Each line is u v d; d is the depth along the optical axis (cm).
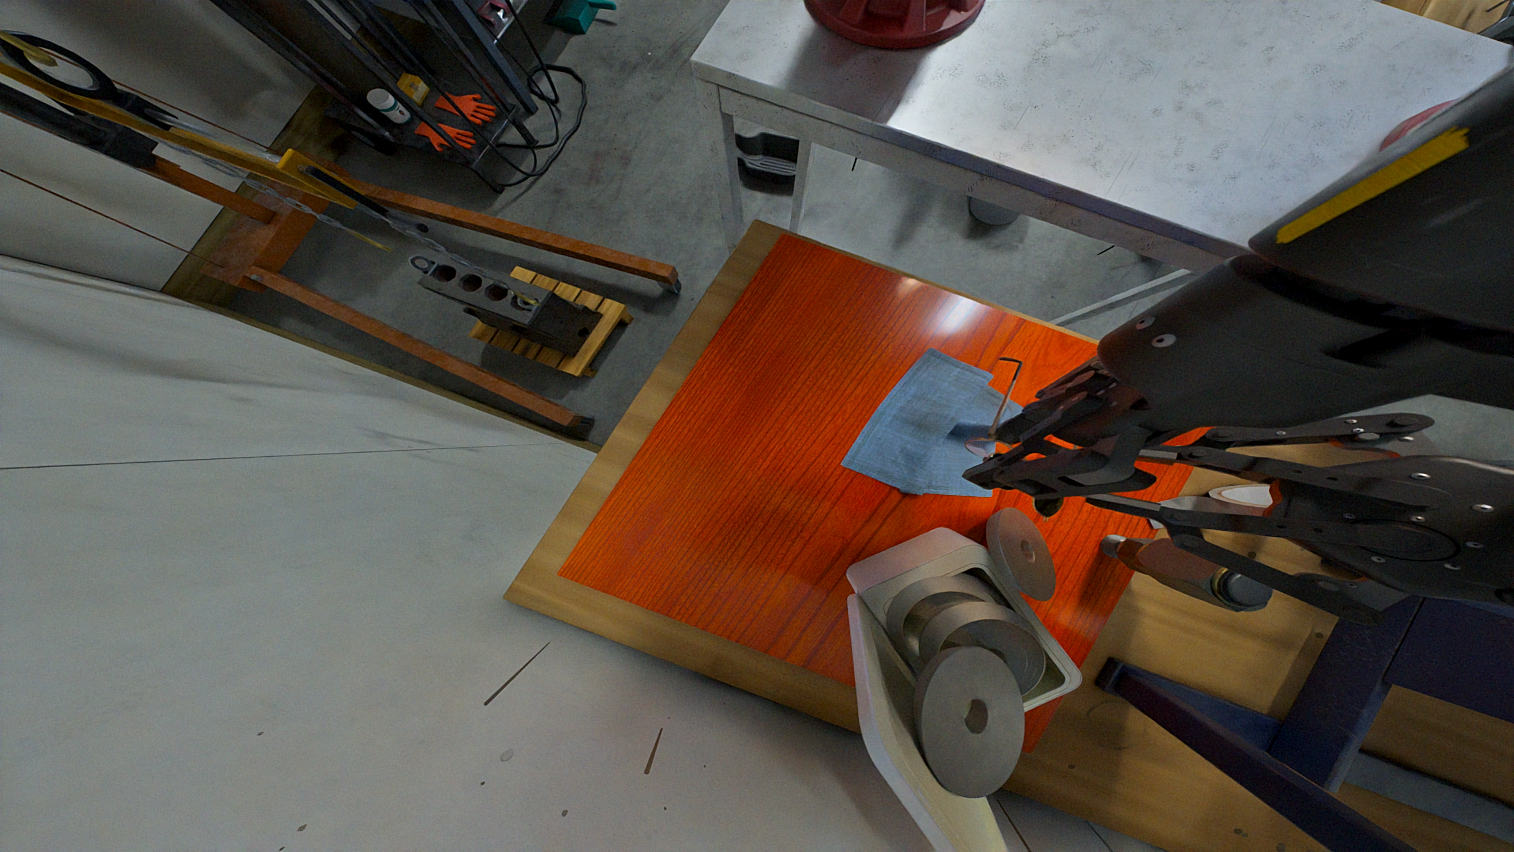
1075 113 32.2
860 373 33.3
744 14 32.7
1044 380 33.3
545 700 25.4
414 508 43.4
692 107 129.9
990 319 33.6
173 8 89.6
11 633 18.5
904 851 24.0
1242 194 31.8
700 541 32.4
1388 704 32.0
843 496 32.7
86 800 14.3
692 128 129.4
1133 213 32.1
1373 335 7.8
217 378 60.8
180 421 43.7
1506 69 6.3
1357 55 32.6
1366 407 9.1
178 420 43.8
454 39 93.7
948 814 17.7
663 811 21.2
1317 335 8.2
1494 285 6.2
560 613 32.3
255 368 72.9
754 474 32.8
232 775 16.4
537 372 124.3
